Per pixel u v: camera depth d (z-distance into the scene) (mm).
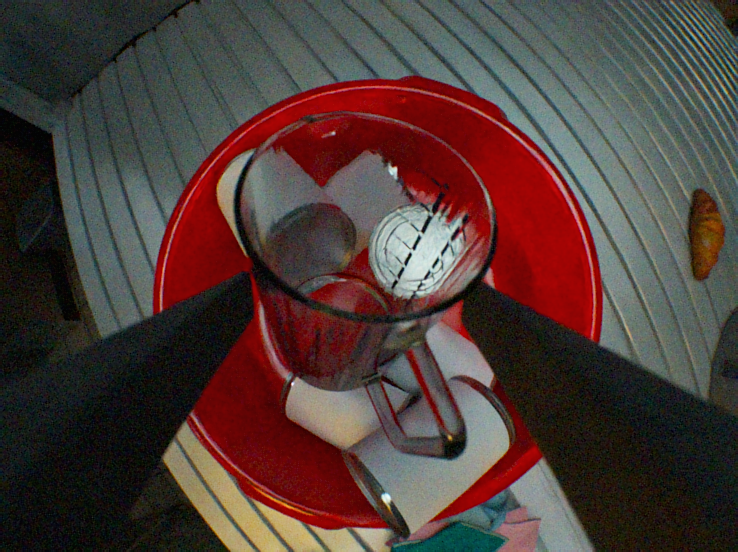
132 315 390
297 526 356
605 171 374
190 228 264
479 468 198
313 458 290
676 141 372
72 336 1126
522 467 219
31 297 891
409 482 179
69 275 1150
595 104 383
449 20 404
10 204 908
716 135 368
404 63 413
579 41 393
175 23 434
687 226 361
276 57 413
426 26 405
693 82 378
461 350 294
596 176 374
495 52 396
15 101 314
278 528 357
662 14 394
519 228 311
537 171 245
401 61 413
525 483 347
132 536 804
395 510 168
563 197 237
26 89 334
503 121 243
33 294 907
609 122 380
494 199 322
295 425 329
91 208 409
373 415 267
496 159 275
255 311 376
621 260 371
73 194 415
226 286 84
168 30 433
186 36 442
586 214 371
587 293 232
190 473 368
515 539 328
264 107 417
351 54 406
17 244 899
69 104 419
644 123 377
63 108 414
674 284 356
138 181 407
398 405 274
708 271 330
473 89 393
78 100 435
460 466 191
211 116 408
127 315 391
